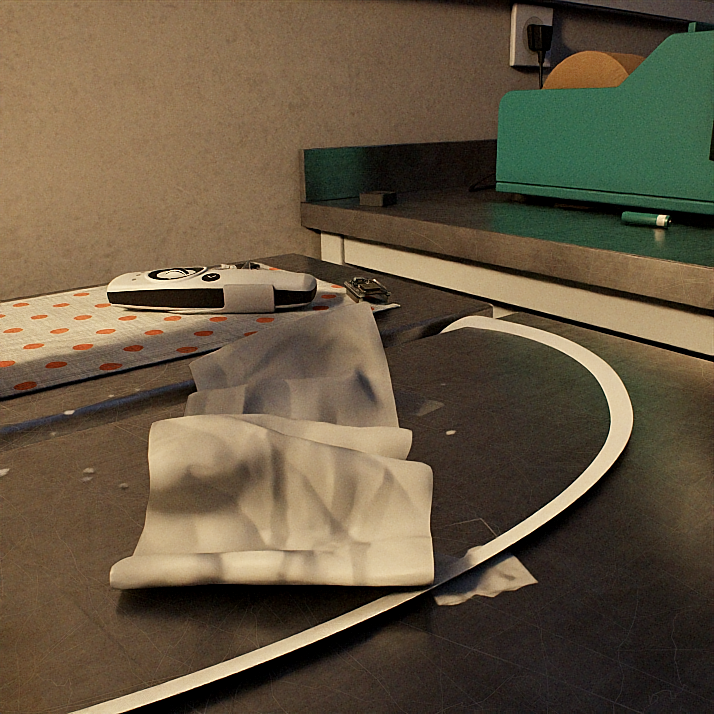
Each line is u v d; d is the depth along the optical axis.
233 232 0.782
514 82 0.995
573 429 0.323
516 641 0.194
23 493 0.275
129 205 0.703
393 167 0.880
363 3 0.811
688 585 0.215
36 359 0.424
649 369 0.394
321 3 0.778
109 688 0.180
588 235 0.579
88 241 0.687
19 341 0.461
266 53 0.753
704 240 0.552
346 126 0.839
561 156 0.735
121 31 0.656
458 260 0.674
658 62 0.631
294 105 0.789
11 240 0.643
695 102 0.612
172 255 0.745
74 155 0.659
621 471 0.284
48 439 0.349
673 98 0.627
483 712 0.171
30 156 0.635
